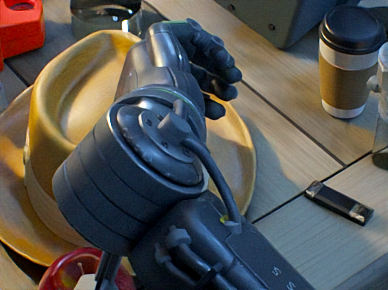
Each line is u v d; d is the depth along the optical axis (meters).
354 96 0.961
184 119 0.517
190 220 0.493
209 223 0.500
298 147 0.961
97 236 0.508
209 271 0.482
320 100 1.012
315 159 0.949
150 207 0.501
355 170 0.938
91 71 0.897
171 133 0.509
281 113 1.000
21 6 1.071
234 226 0.509
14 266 0.851
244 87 1.026
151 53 0.643
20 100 0.985
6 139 0.960
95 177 0.501
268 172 0.936
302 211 0.899
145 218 0.505
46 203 0.862
